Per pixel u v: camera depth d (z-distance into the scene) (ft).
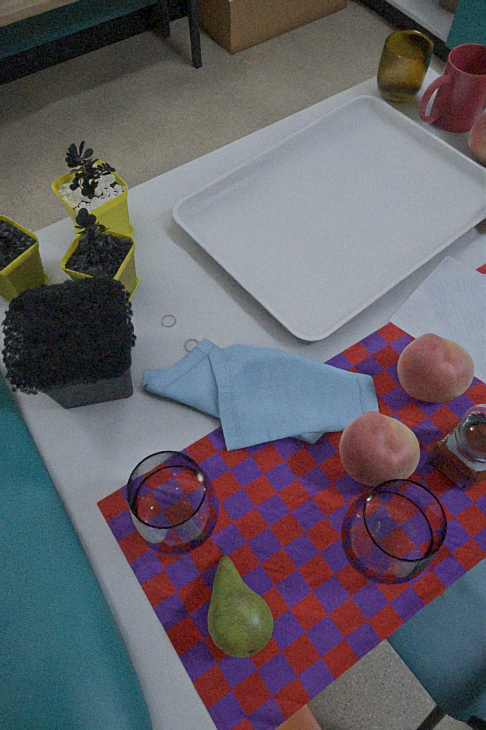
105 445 2.094
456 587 2.735
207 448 2.081
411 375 2.025
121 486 2.016
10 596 1.725
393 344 2.299
